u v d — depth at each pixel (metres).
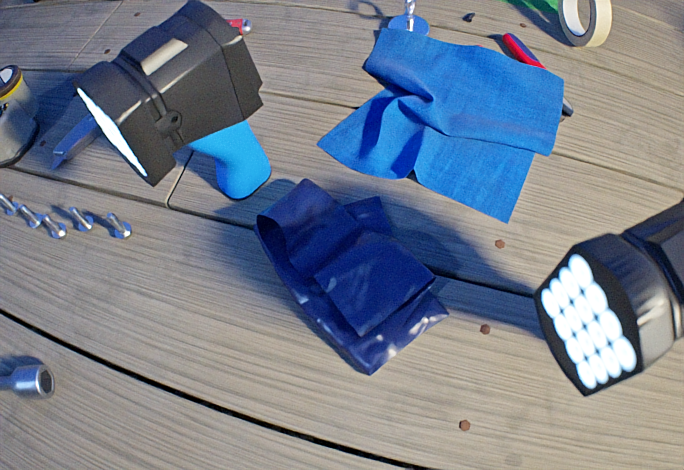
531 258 0.476
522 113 0.559
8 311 0.477
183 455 0.405
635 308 0.209
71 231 0.520
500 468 0.387
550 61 0.605
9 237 0.522
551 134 0.542
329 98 0.585
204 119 0.375
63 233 0.506
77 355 0.451
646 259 0.223
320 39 0.638
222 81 0.363
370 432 0.410
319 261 0.469
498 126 0.541
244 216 0.515
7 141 0.548
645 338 0.210
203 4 0.337
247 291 0.476
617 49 0.619
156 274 0.489
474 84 0.585
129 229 0.503
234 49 0.347
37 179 0.560
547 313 0.306
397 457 0.399
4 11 0.793
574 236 0.484
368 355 0.424
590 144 0.538
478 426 0.406
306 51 0.628
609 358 0.246
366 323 0.421
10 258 0.508
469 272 0.473
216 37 0.337
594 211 0.496
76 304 0.477
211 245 0.501
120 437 0.413
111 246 0.507
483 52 0.587
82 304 0.477
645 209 0.494
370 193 0.519
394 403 0.420
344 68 0.608
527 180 0.518
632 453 0.378
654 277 0.215
